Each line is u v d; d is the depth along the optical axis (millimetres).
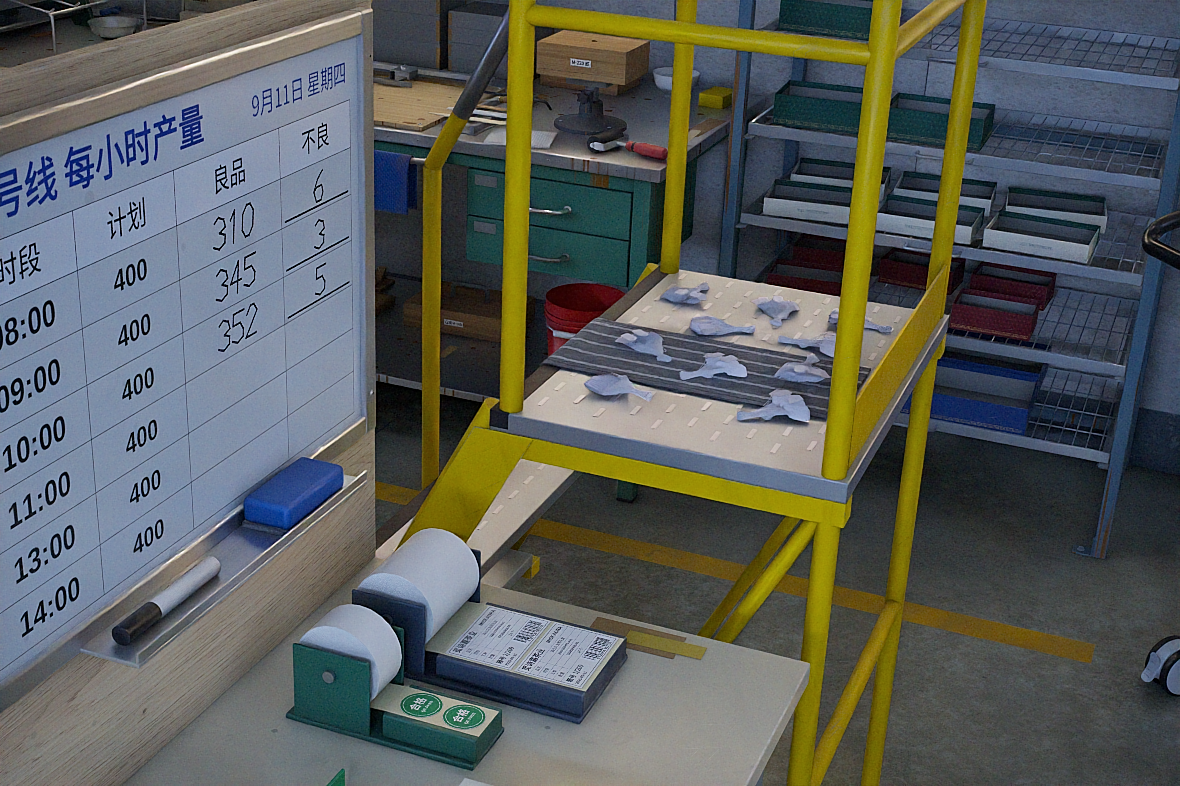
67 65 1214
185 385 1414
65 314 1245
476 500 1954
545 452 1896
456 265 4755
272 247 1505
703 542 3743
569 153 3634
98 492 1326
